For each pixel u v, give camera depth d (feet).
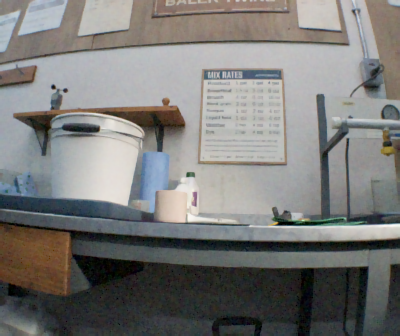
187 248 1.741
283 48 4.335
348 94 4.065
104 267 2.303
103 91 4.539
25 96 4.736
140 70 4.536
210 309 3.684
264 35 4.386
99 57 4.692
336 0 4.394
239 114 4.177
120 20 4.754
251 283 3.697
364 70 3.944
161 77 4.464
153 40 4.596
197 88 4.353
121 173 2.473
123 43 4.657
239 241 1.715
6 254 1.803
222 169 4.057
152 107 3.743
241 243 1.711
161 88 4.424
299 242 1.671
